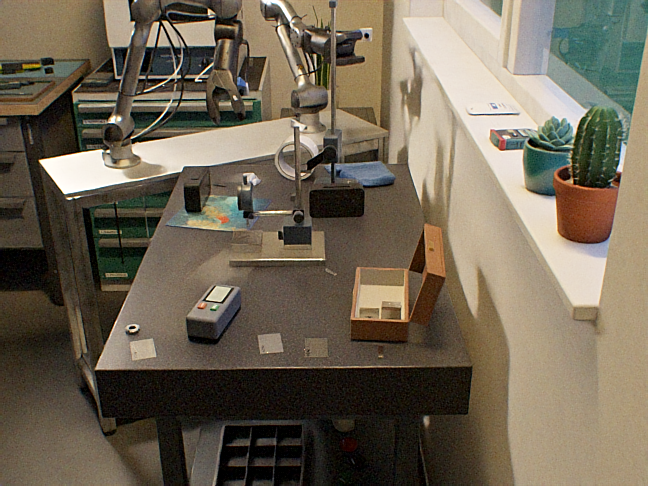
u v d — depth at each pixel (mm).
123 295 3280
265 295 1508
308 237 1637
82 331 2577
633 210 726
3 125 2853
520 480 1144
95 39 3432
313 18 3390
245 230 1694
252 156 2333
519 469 1149
